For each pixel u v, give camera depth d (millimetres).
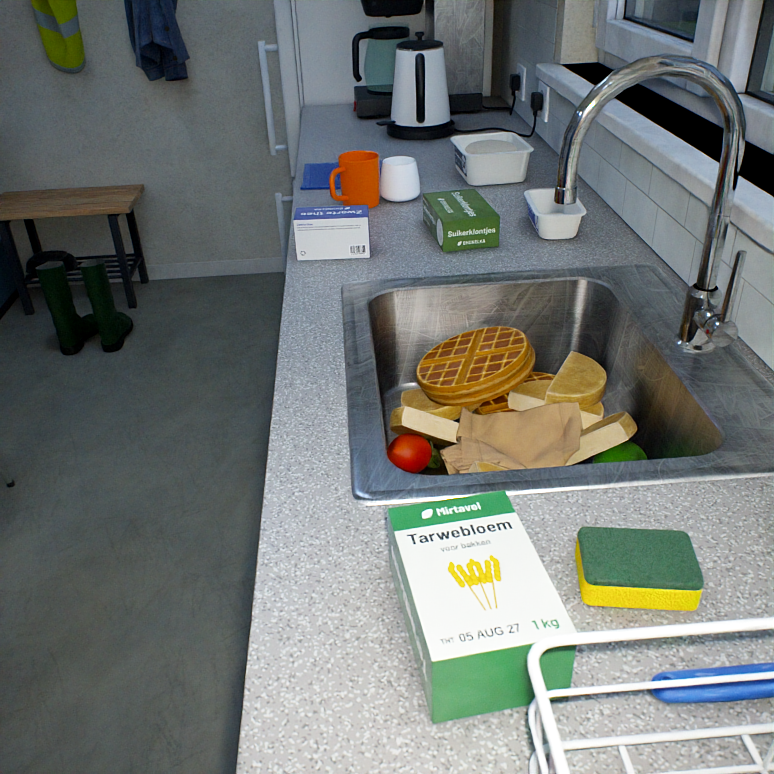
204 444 2409
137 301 3339
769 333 941
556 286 1198
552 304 1212
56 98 3103
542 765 443
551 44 1783
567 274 1204
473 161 1575
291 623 634
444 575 579
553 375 1203
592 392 1064
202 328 3094
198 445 2405
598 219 1415
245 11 2984
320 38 2266
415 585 571
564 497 755
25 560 1997
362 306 1134
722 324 908
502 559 590
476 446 1042
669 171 1090
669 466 787
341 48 2284
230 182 3331
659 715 549
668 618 623
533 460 1047
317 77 2322
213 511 2134
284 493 777
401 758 529
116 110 3143
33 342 3046
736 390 903
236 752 1514
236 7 2974
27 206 3093
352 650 608
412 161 1549
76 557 1999
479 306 1205
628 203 1373
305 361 1005
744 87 1177
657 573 623
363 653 605
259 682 586
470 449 1035
